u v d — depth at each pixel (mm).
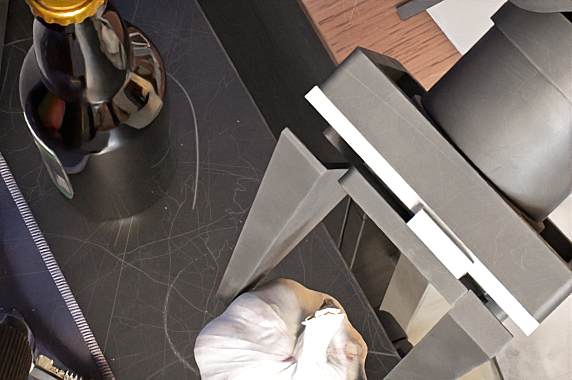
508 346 813
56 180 726
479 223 451
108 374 733
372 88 462
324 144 1032
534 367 810
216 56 799
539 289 446
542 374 809
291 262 761
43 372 706
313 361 500
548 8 439
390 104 460
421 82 843
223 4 1137
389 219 453
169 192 771
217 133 784
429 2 854
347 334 522
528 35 457
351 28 852
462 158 454
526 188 459
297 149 466
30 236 756
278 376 503
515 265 448
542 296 446
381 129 460
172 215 767
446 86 472
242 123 787
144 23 804
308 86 991
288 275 759
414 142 457
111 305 749
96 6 565
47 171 772
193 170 776
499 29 471
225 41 1206
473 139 458
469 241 452
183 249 761
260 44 1076
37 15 563
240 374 504
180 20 806
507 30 463
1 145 776
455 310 452
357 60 463
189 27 804
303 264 761
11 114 782
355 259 1149
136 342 743
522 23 460
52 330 740
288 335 509
